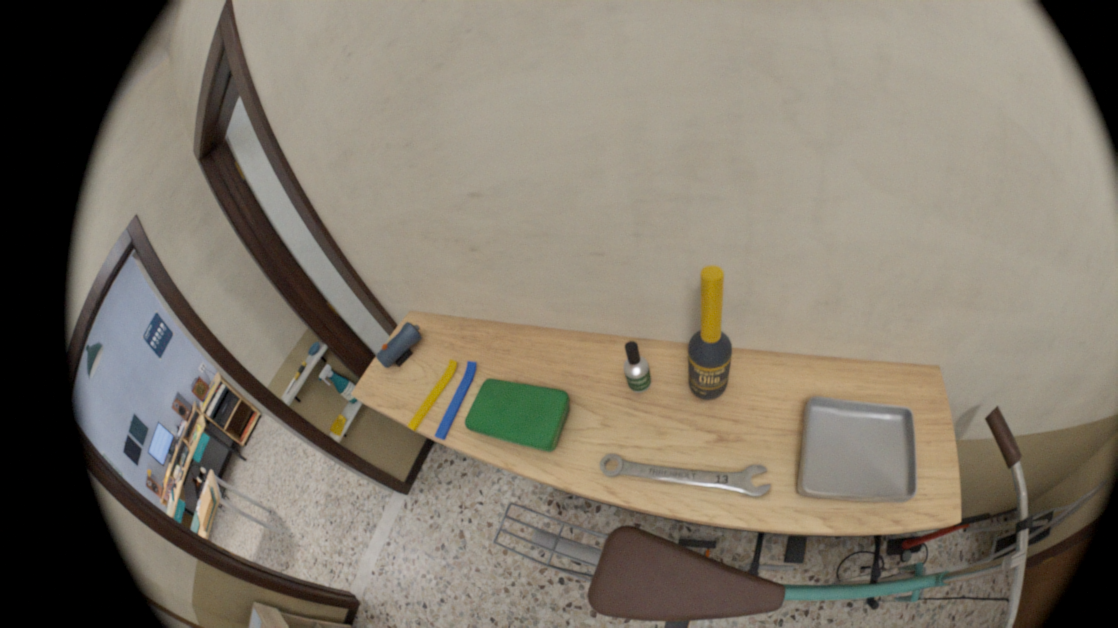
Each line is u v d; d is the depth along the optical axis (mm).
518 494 1623
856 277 247
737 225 259
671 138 223
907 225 191
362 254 489
